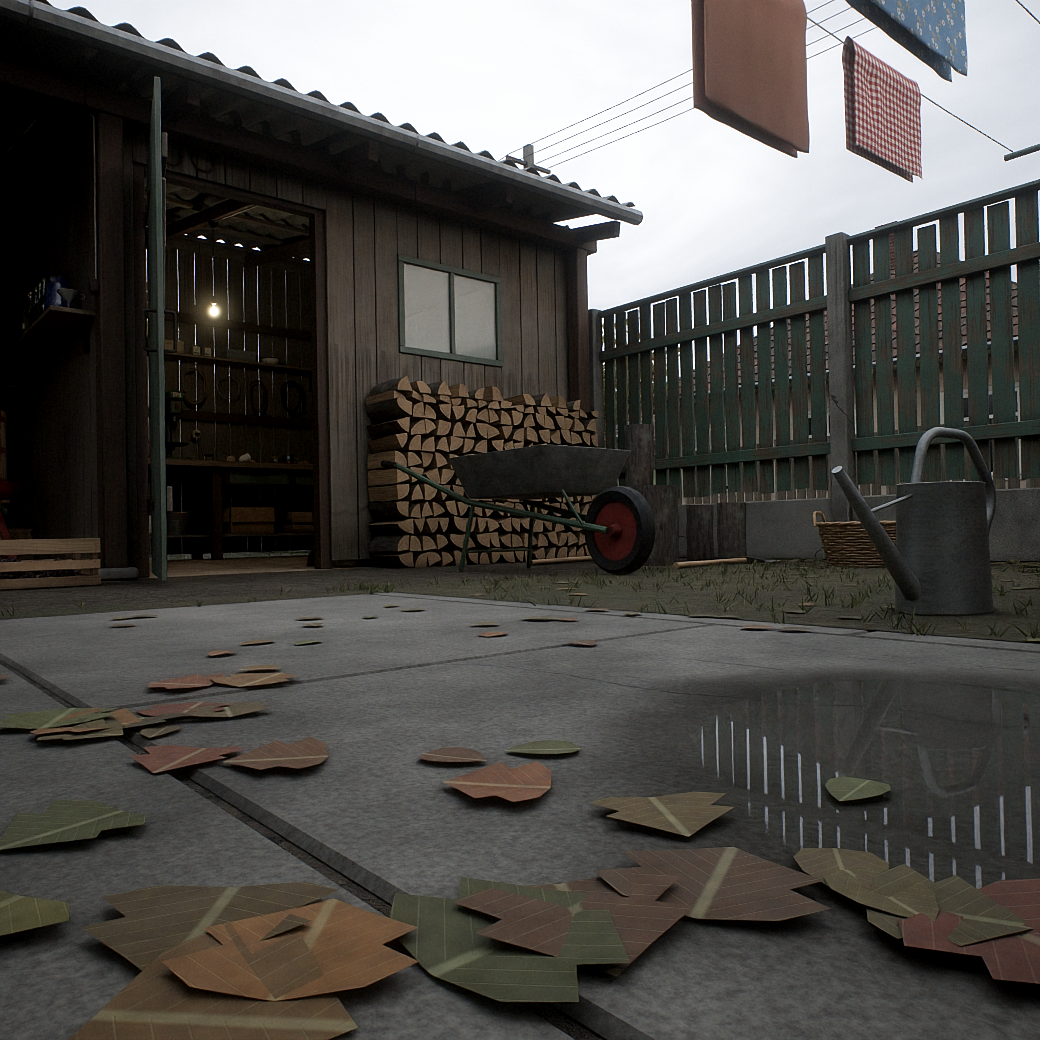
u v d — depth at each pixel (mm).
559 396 5439
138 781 650
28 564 3324
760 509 4975
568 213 5940
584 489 3750
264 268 8264
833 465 4572
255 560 6843
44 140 5021
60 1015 331
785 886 422
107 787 636
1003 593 2141
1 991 350
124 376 3936
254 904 420
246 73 3993
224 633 1650
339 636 1564
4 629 1809
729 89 2151
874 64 2672
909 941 359
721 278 5210
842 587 2561
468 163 4674
